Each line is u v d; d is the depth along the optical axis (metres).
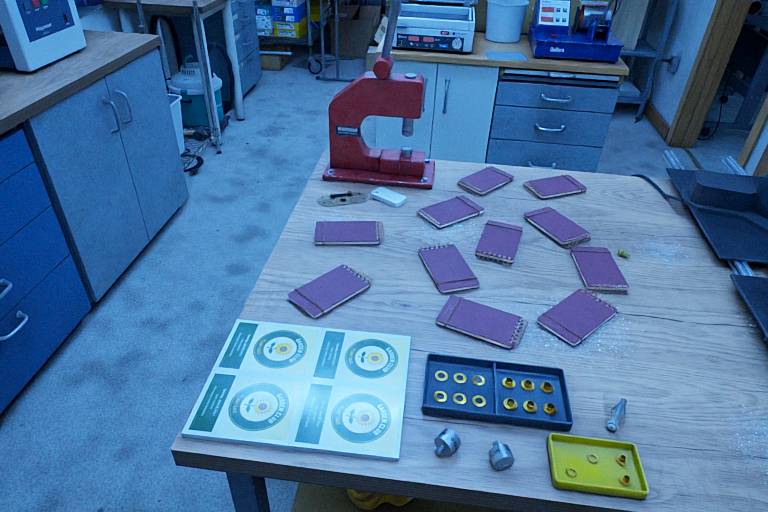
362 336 0.834
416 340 0.841
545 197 1.217
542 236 1.096
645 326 0.886
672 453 0.691
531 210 1.179
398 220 1.127
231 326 2.108
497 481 0.651
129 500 1.523
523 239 1.084
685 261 1.041
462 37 2.124
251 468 0.674
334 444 0.677
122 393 1.826
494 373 0.770
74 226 1.909
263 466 0.668
